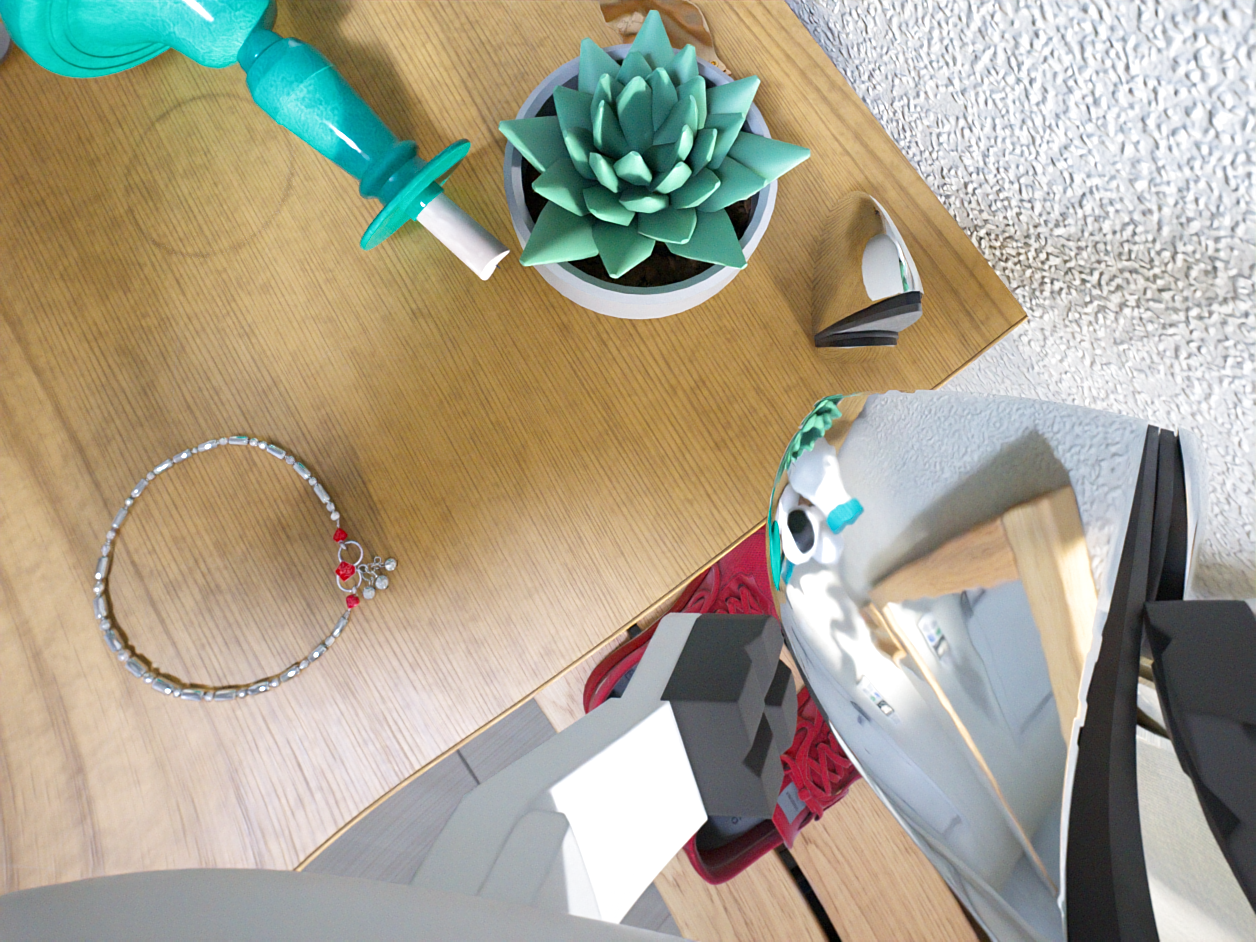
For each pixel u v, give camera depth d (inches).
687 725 3.48
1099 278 10.83
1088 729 2.99
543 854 2.75
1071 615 3.33
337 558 9.97
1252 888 2.80
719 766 3.48
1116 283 10.57
